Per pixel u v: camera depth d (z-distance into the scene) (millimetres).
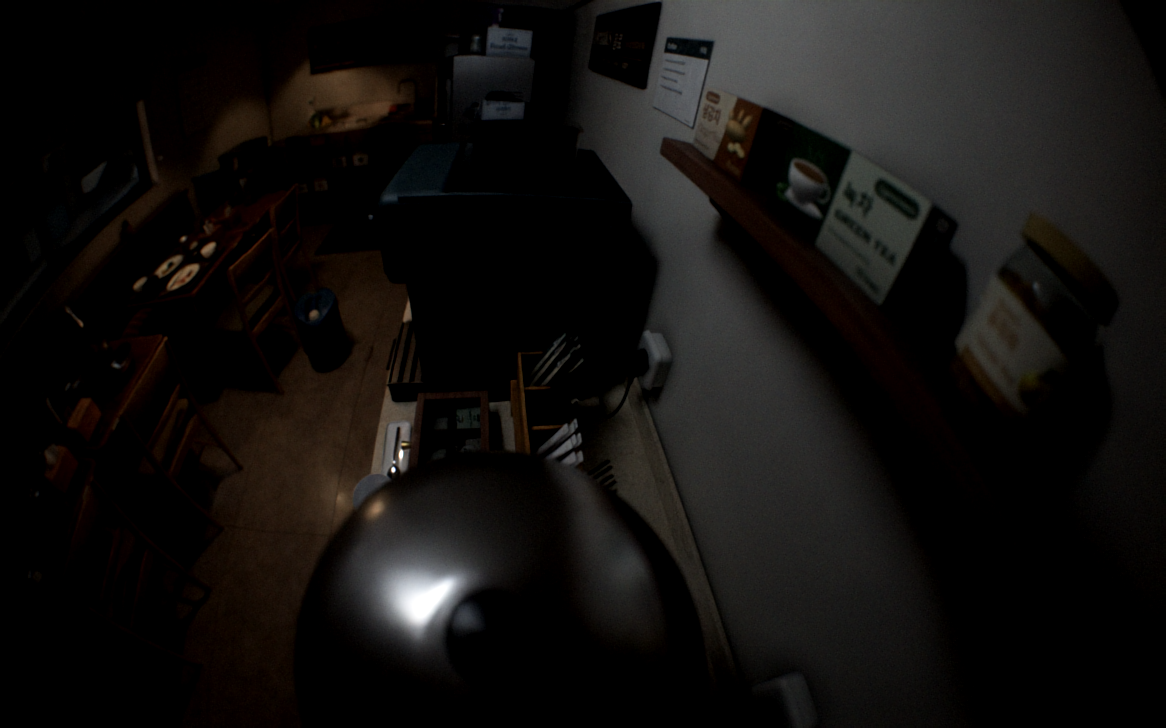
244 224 1490
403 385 739
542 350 753
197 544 960
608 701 144
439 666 136
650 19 661
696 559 591
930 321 220
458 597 162
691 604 195
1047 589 65
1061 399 84
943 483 128
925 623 200
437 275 589
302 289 2306
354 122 2662
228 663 727
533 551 191
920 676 189
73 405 437
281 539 1173
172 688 497
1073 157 77
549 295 673
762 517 448
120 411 528
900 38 191
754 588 452
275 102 2459
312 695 113
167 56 857
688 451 651
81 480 346
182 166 1419
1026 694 83
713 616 524
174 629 662
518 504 214
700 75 526
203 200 1726
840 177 213
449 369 728
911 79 196
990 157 146
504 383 787
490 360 737
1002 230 149
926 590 208
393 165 2964
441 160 614
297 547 1181
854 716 246
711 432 577
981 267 173
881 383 171
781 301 413
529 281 644
